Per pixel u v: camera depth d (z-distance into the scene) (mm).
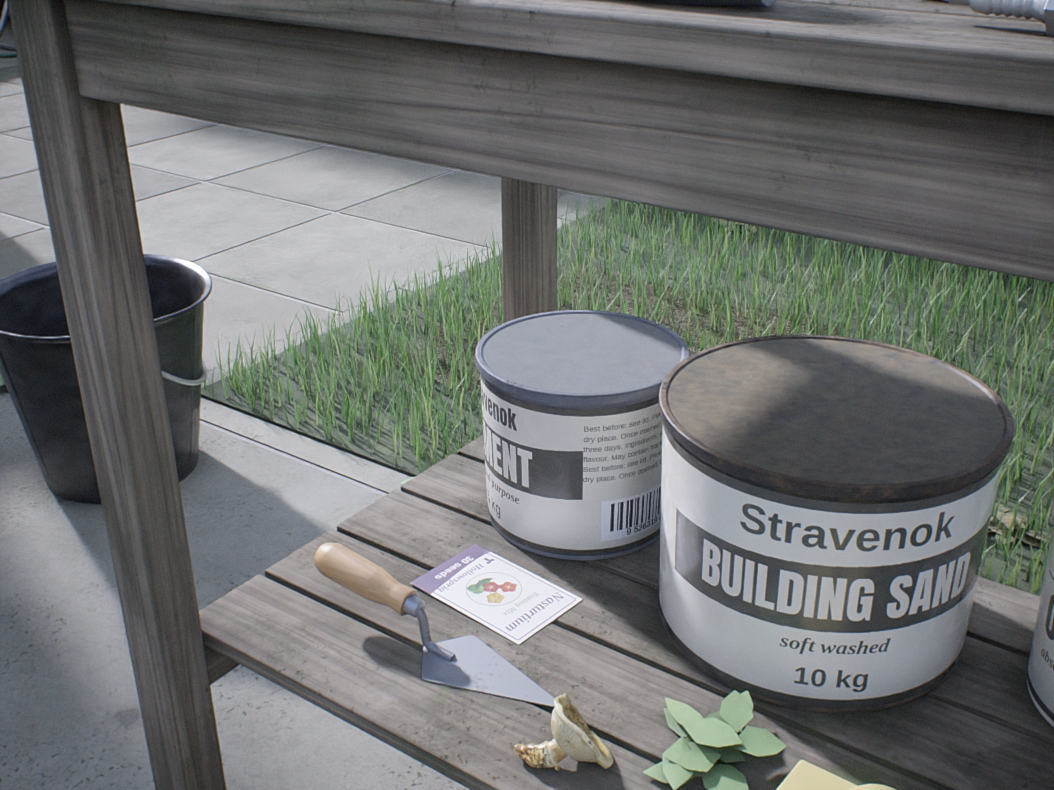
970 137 446
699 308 2214
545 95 553
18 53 768
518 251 1247
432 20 553
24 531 1558
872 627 860
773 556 850
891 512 816
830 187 486
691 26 478
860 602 849
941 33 448
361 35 606
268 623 1003
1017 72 411
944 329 2026
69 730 1216
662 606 989
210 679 1015
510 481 1077
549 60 544
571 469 1040
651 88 518
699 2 512
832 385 951
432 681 933
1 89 4120
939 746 865
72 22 743
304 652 968
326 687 929
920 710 900
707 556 892
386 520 1149
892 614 858
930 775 839
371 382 1874
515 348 1097
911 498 814
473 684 929
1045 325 1981
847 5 520
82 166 781
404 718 896
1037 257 447
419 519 1150
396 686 929
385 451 1739
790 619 866
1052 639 867
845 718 892
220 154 3298
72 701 1256
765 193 504
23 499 1631
